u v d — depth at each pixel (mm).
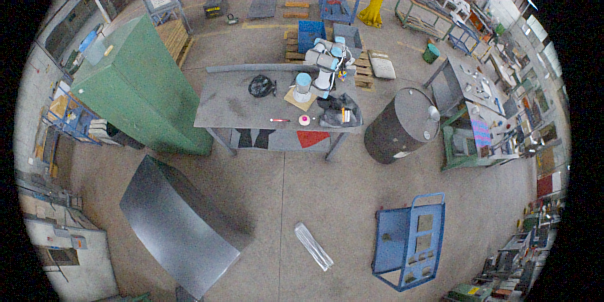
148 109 1109
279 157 2333
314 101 1432
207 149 2205
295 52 2802
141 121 1306
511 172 2211
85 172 2125
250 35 2957
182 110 1559
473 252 1771
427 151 2374
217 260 1207
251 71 1513
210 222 1402
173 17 3349
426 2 2392
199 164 2288
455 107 2409
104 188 2083
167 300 1608
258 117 1388
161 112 1227
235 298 1764
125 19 3881
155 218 1273
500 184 2145
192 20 3215
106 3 3041
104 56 622
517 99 3185
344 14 2923
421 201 2159
